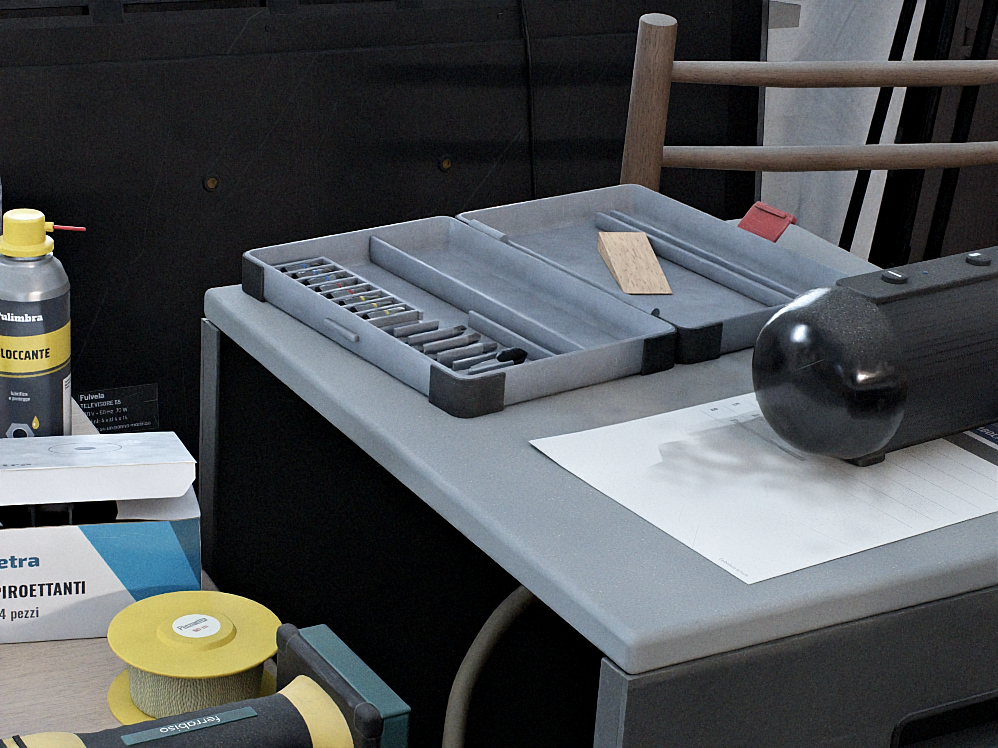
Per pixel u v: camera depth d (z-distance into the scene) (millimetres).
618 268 1378
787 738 1037
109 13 2525
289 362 1234
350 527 1439
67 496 1214
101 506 1348
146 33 2547
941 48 2748
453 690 1320
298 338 1260
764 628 1003
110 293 2588
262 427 1378
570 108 2799
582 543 1046
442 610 1503
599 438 1156
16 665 1217
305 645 1110
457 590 1504
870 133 2837
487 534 1063
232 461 1376
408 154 2715
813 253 1455
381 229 1374
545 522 1064
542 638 1558
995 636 1087
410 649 1501
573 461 1128
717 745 1015
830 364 1096
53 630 1240
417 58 2688
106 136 2540
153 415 2650
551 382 1200
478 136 2751
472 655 1331
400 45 2681
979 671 1090
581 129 2814
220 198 2620
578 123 2809
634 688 975
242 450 1376
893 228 2867
